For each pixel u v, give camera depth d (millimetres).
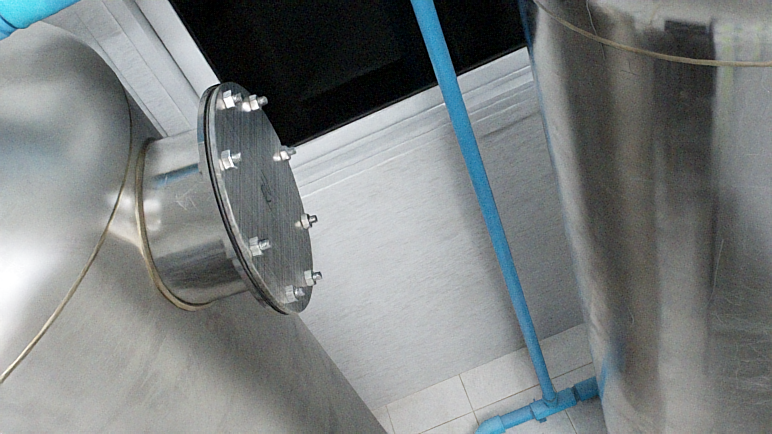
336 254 1533
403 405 1990
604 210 667
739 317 674
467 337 1883
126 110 612
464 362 1964
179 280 593
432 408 1961
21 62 597
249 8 1160
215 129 555
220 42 1187
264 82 1261
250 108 656
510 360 1977
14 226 497
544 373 1689
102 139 560
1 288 480
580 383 1827
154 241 578
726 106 488
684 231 609
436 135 1370
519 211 1592
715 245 605
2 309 477
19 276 486
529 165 1499
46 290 495
